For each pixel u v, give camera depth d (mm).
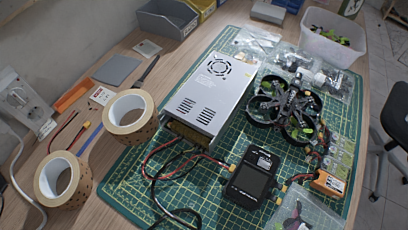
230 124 409
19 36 330
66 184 355
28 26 338
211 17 632
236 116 418
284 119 354
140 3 604
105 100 459
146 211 325
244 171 320
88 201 337
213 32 583
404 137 658
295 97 398
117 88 481
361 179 329
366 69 489
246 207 303
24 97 324
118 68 519
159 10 633
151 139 399
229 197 306
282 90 409
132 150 388
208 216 318
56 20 391
